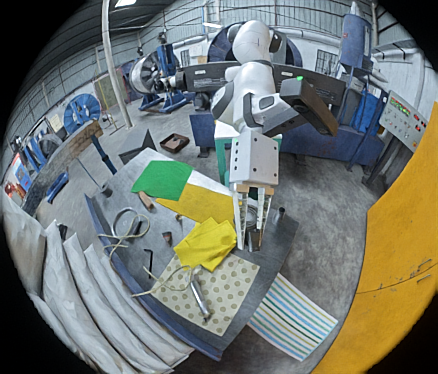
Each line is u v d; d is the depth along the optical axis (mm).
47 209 1349
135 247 418
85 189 1735
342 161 1951
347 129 1451
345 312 638
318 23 2100
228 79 673
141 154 783
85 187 1768
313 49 2987
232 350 582
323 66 3308
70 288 134
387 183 1457
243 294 329
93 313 152
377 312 294
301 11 1989
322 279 934
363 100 1149
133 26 3900
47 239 169
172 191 581
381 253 674
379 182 1614
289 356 469
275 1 1980
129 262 377
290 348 532
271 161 239
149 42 5780
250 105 213
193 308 299
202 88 1525
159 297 311
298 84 115
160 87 1529
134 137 1283
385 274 483
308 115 153
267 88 233
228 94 269
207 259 384
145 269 360
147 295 305
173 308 293
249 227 467
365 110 1204
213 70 1334
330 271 966
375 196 1446
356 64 818
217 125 922
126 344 127
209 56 2726
